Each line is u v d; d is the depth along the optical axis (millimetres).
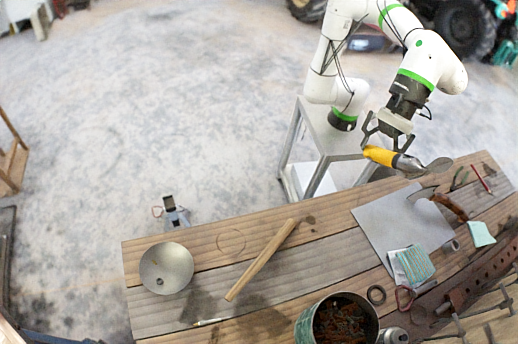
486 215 897
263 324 638
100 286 1443
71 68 2759
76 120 2242
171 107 2420
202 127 2293
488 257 783
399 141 2435
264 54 3139
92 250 1570
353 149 1230
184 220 1575
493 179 1027
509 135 2851
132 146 2107
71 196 1780
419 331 634
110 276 1489
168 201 1475
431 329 636
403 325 646
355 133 1298
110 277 1486
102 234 1643
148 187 1893
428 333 629
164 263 700
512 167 2452
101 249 1582
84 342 1023
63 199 1758
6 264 1402
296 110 1485
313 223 825
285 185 1843
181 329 612
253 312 654
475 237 822
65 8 3850
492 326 390
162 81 2656
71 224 1654
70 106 2353
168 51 3039
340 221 837
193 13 3824
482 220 880
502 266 732
